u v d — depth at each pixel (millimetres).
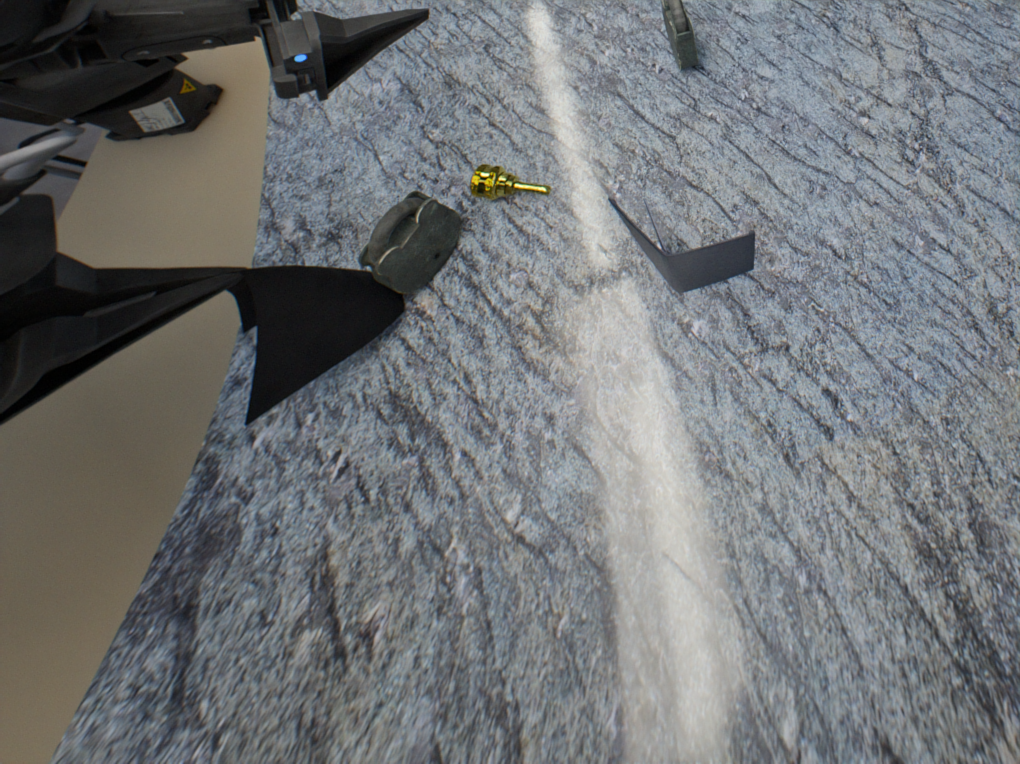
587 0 800
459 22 779
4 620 497
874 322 551
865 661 438
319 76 390
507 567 462
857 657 438
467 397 519
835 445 495
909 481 482
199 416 533
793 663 436
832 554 459
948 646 442
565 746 429
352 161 658
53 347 365
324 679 453
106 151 680
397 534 477
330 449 507
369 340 521
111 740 462
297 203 630
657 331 548
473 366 533
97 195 652
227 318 571
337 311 496
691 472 485
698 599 449
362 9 795
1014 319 552
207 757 451
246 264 598
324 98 406
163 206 639
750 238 506
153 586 487
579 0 800
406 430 509
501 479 487
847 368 528
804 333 546
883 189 630
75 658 482
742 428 502
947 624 446
